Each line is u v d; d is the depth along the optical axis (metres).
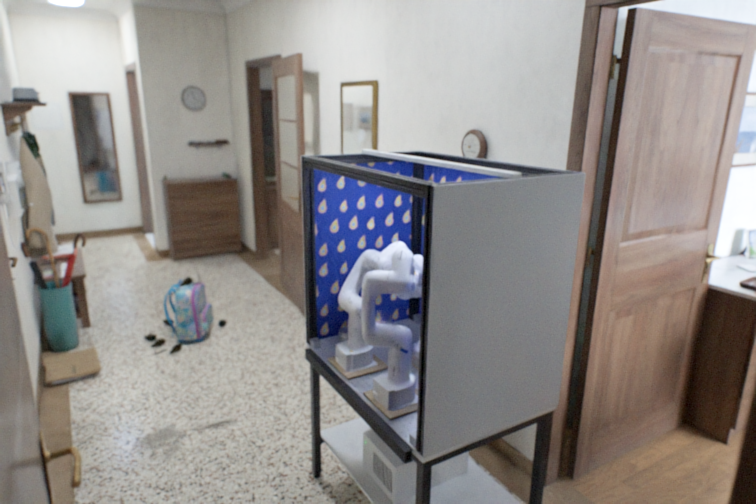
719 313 2.751
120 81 6.675
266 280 5.292
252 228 5.999
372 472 2.183
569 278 1.746
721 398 2.800
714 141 2.447
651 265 2.421
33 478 0.846
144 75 5.540
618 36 2.288
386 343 1.805
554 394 1.859
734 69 2.398
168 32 5.562
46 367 3.414
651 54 2.073
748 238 3.193
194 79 5.799
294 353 3.755
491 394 1.683
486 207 1.478
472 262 1.501
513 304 1.634
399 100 3.102
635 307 2.455
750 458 0.746
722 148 2.495
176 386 3.310
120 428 2.886
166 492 2.419
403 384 1.839
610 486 2.488
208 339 3.965
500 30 2.347
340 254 2.332
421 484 1.644
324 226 2.257
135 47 5.548
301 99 3.888
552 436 2.409
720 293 2.733
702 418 2.901
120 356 3.693
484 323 1.588
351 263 2.373
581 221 2.149
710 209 2.575
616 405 2.562
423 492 1.651
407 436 1.697
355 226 2.337
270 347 3.844
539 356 1.764
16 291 2.858
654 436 2.830
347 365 2.070
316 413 2.417
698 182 2.462
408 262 1.773
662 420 2.834
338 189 2.249
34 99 3.712
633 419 2.673
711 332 2.798
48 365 3.440
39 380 3.252
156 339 3.959
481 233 1.492
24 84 6.189
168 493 2.413
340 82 3.648
